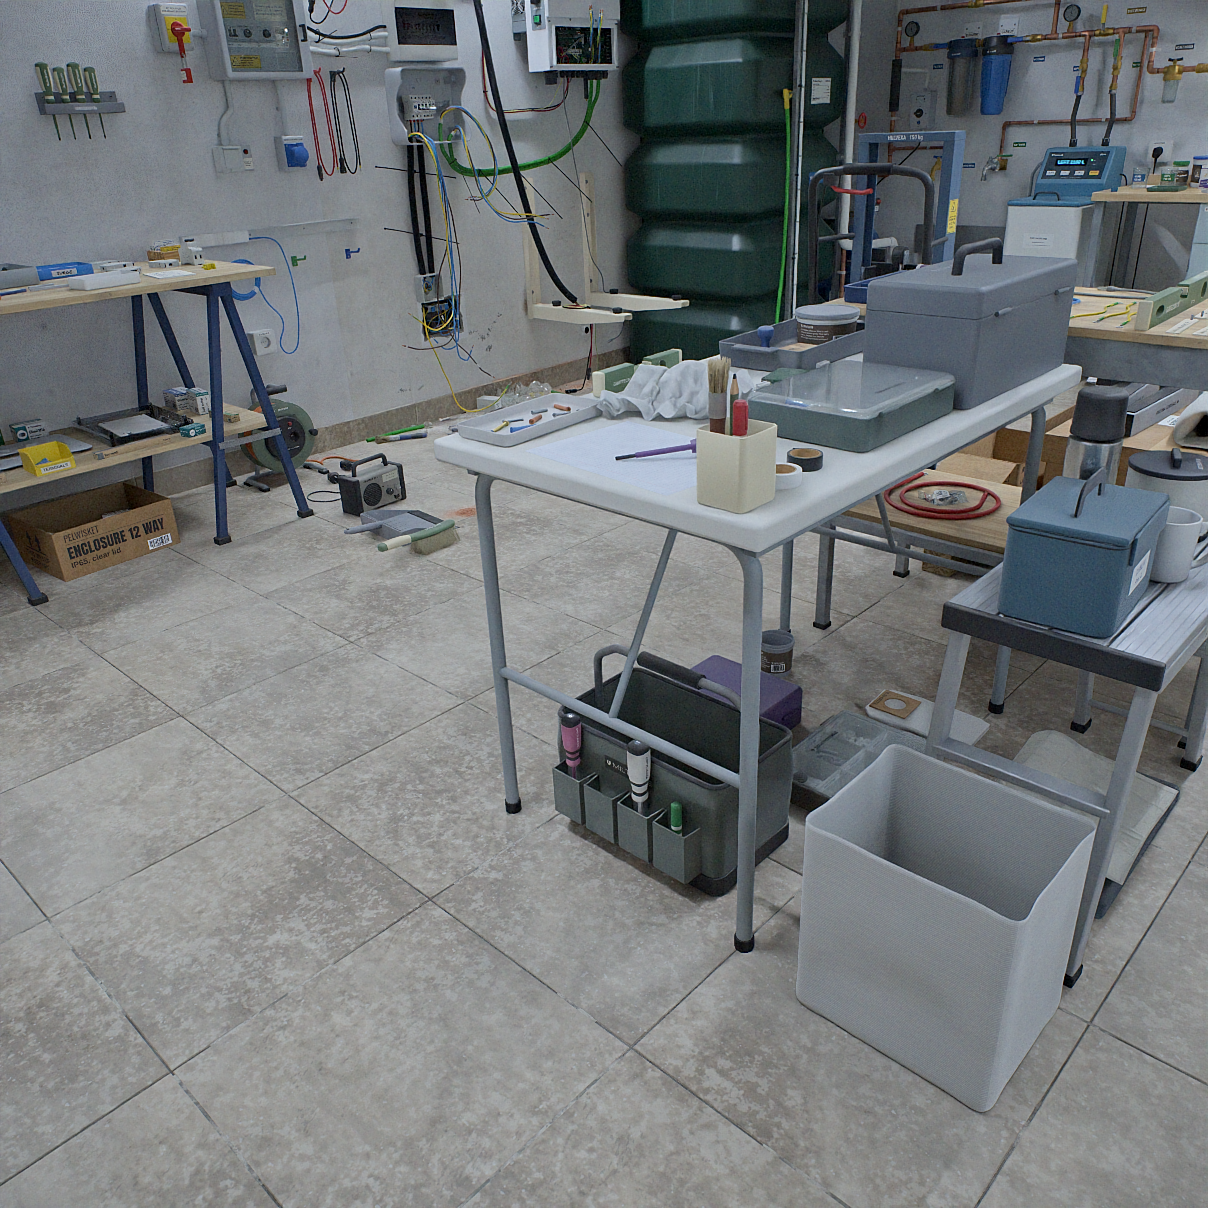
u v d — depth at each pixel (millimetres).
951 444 1498
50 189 3115
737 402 1176
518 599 2720
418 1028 1438
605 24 4254
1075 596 1347
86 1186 1242
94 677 2426
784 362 1838
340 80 3695
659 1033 1412
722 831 1593
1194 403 2374
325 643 2535
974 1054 1245
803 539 3014
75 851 1831
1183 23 4171
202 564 3042
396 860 1770
